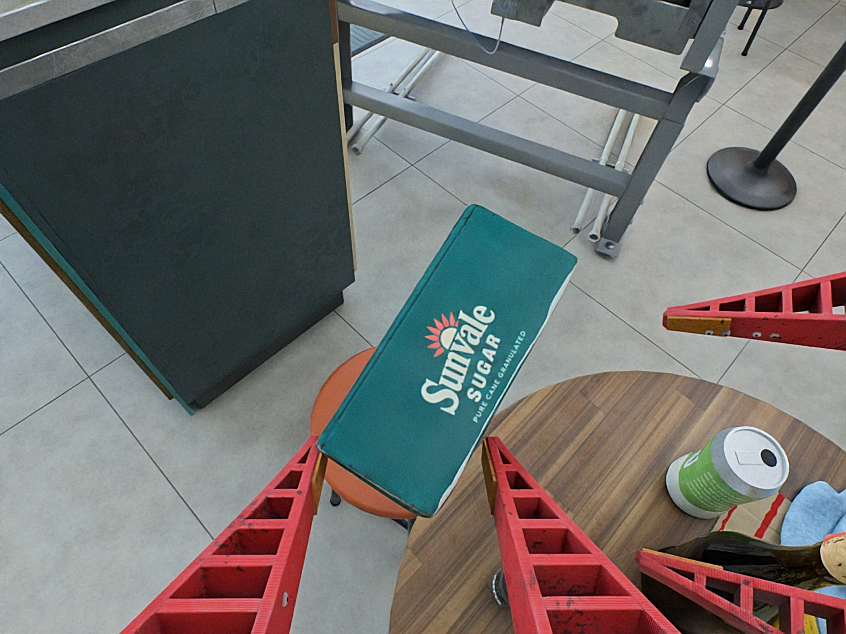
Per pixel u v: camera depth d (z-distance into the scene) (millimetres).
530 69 1404
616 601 108
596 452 587
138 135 757
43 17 580
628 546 537
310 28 853
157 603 105
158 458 1287
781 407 1455
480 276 159
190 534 1202
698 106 2143
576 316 1574
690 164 1956
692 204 1848
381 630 1125
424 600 502
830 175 1968
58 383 1373
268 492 139
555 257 161
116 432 1315
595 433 599
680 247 1740
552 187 1853
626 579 113
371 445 144
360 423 146
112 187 778
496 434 592
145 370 1183
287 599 114
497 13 1247
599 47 2325
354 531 1225
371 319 1528
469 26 2354
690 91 1279
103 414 1337
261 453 1308
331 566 1184
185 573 112
